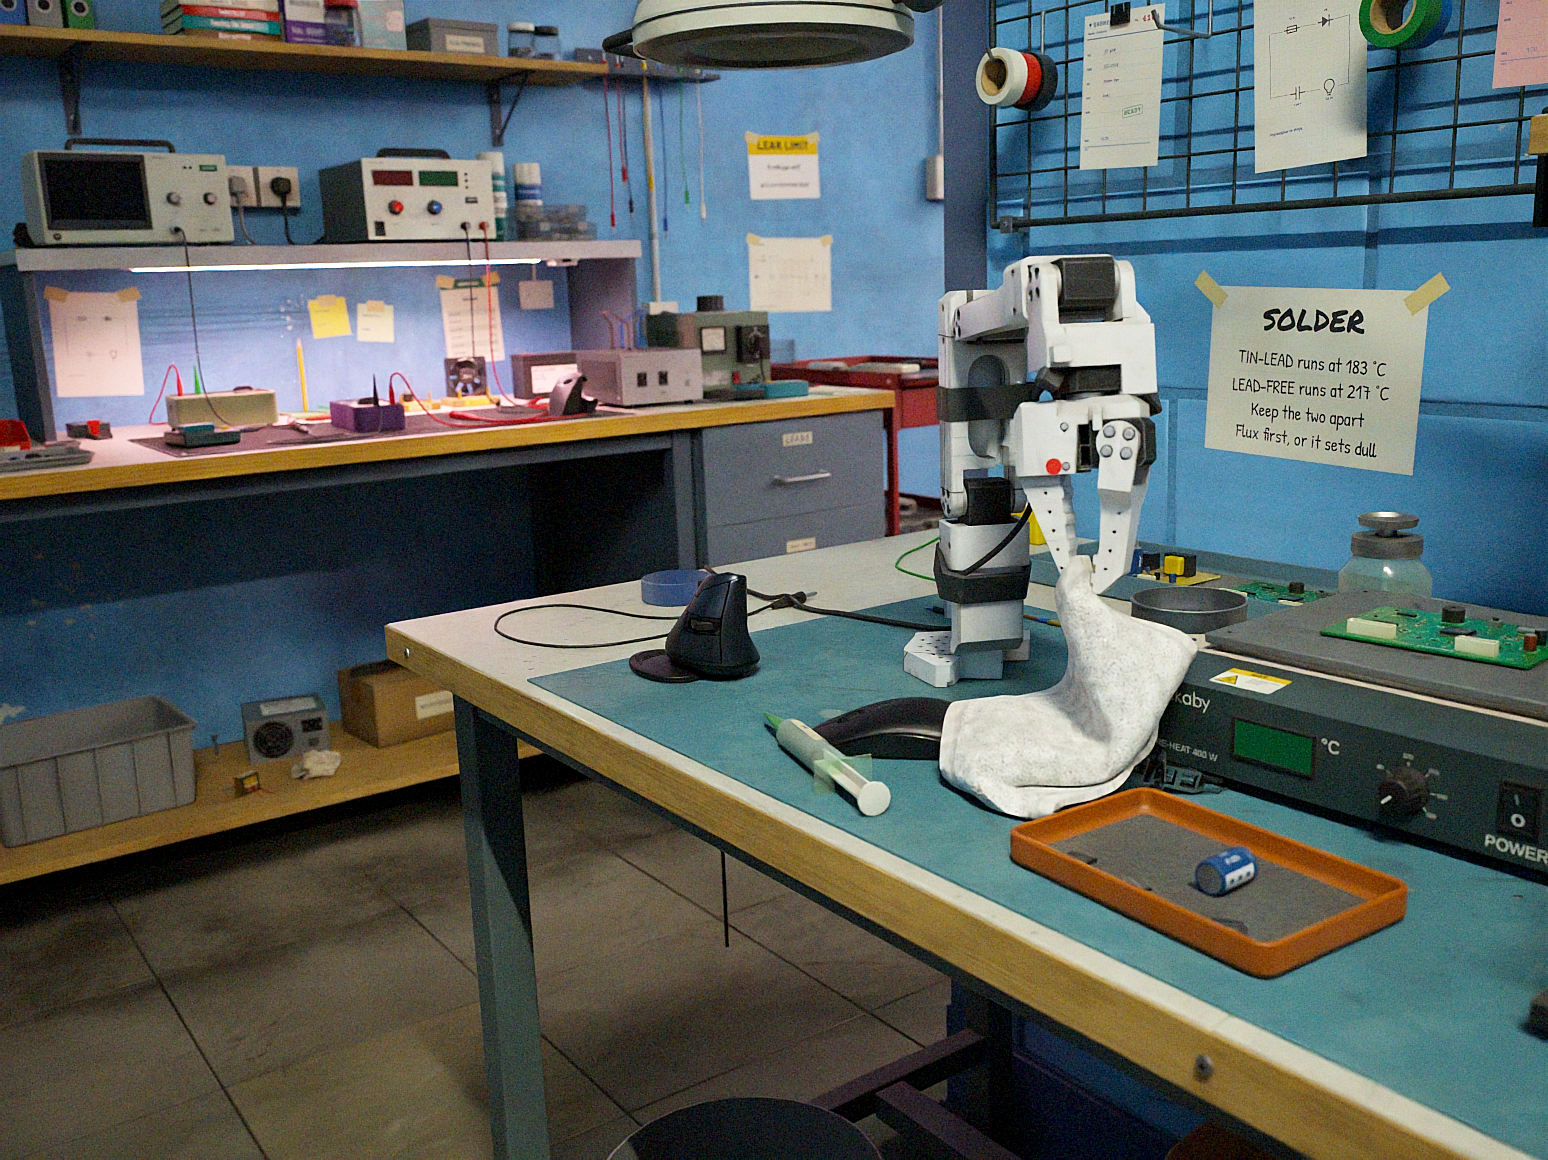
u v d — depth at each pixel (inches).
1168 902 22.58
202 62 102.49
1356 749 26.41
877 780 30.26
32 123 98.23
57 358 101.37
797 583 50.38
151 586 107.63
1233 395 50.75
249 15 98.99
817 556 55.13
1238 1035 19.93
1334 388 47.43
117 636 106.74
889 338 146.98
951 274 62.27
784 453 108.04
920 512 137.21
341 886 100.09
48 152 90.42
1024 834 25.97
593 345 121.78
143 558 106.98
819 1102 58.96
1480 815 24.69
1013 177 57.92
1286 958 21.27
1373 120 44.99
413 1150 69.05
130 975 87.90
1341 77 44.44
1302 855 24.64
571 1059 76.71
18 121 97.71
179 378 100.42
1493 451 43.47
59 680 104.81
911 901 25.37
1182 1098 23.24
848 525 112.90
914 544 56.91
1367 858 25.48
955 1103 71.03
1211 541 52.62
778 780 30.46
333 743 110.62
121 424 104.62
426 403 108.63
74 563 104.15
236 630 111.93
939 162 145.00
